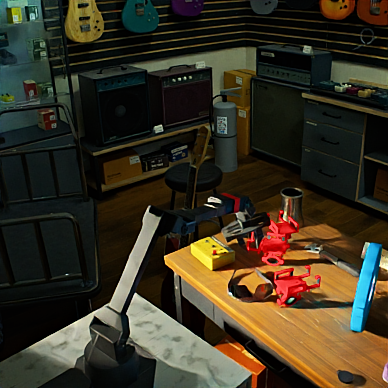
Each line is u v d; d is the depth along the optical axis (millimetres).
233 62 4700
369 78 3657
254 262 1549
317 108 3436
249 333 1345
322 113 3369
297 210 1719
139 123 3811
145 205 3653
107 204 3695
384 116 2963
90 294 2203
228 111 3945
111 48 3862
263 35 4450
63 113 3809
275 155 4238
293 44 3873
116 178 3874
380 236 3086
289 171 4151
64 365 1136
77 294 2198
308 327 1251
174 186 2591
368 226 3215
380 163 3431
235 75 4399
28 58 3439
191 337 1218
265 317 1297
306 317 1288
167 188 3924
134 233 3264
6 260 2094
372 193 3482
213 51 4506
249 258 1571
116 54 3893
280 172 4138
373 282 1235
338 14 3548
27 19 3215
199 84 4071
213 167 2739
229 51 4622
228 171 4180
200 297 1534
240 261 1557
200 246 1567
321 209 3475
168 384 1074
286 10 4138
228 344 1768
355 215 3367
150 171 4074
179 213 1163
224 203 1271
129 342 1094
